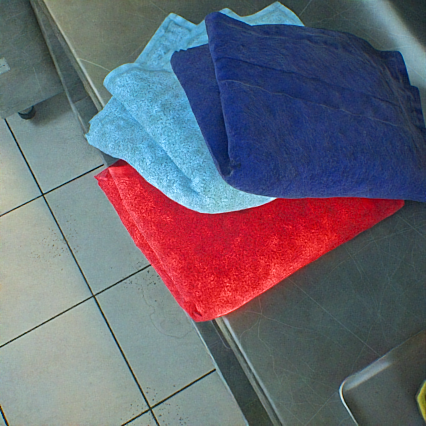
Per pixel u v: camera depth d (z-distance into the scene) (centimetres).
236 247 41.9
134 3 52.6
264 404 43.8
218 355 106.6
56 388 124.0
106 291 131.4
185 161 39.5
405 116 45.9
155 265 43.6
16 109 131.7
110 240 135.4
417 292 44.9
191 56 43.2
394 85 48.5
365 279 45.0
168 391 124.9
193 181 38.9
